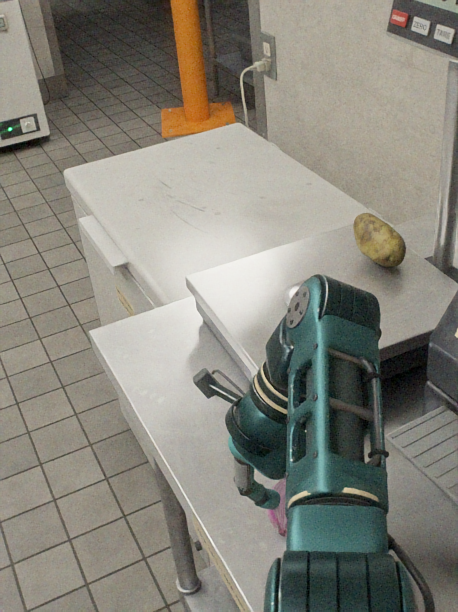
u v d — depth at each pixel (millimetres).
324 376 563
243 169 1773
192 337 1173
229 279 1153
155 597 1828
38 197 3714
